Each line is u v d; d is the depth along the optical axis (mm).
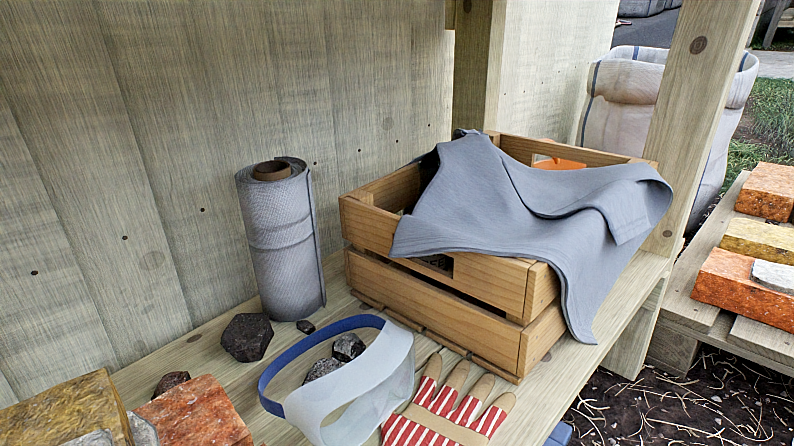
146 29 539
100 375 388
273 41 663
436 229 519
